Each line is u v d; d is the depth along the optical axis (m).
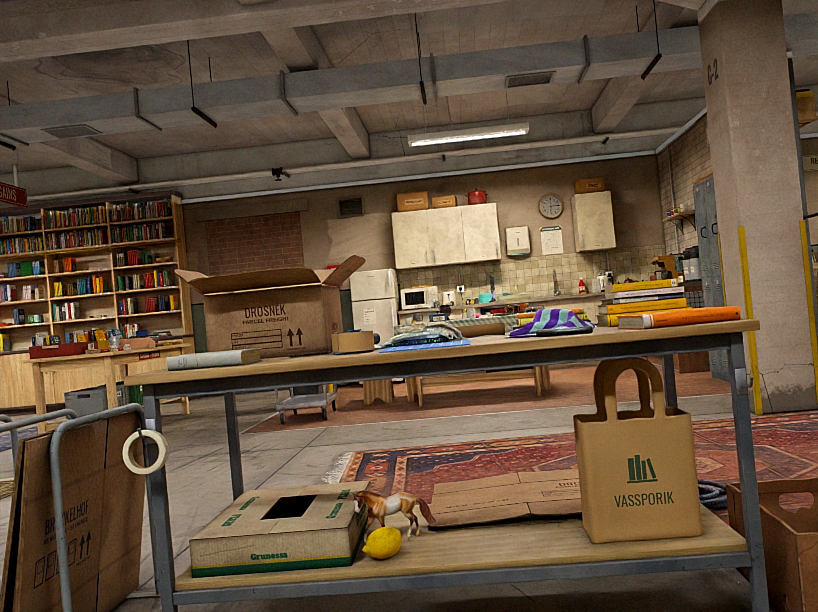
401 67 6.175
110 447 2.248
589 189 9.581
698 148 8.147
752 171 4.761
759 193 4.758
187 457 5.175
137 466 1.791
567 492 2.300
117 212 10.023
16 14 4.712
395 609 2.127
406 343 2.027
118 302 10.018
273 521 1.991
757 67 4.762
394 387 8.992
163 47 6.457
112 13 5.096
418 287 9.628
